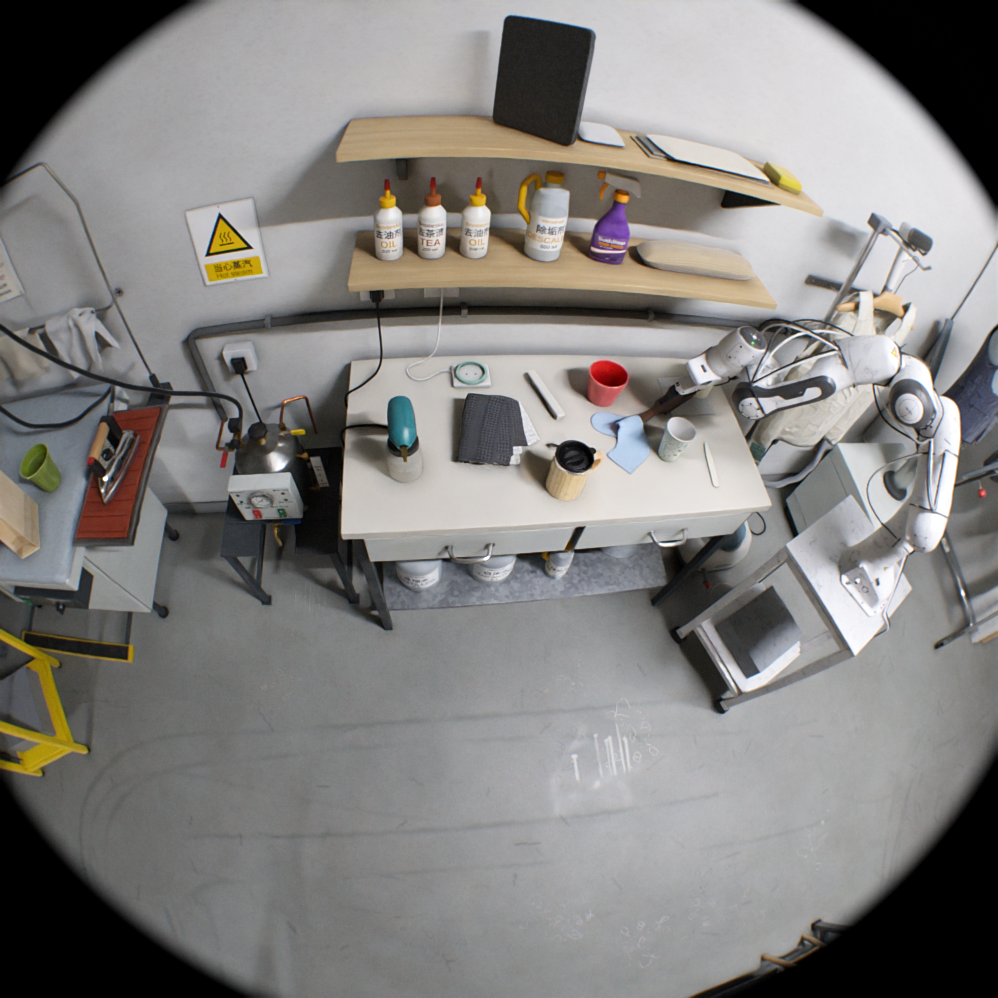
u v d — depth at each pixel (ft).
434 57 2.396
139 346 4.031
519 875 4.560
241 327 4.023
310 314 4.116
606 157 2.528
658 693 5.895
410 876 4.456
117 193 2.654
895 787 4.947
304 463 4.999
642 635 6.311
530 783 5.215
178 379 4.517
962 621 6.546
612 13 2.122
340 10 1.961
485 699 5.744
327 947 3.743
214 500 6.492
